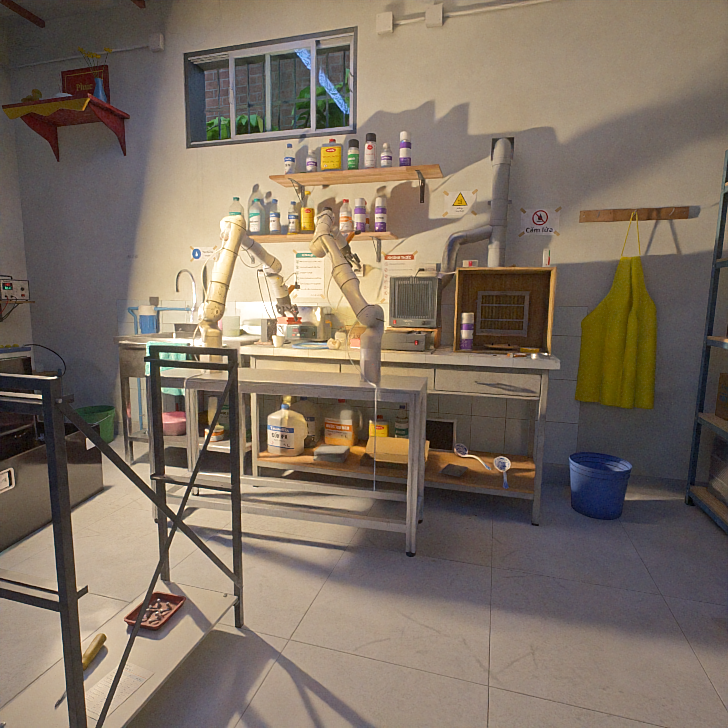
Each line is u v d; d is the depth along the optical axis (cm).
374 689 124.0
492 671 130.8
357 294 194.0
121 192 325.4
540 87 244.8
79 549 191.2
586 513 227.8
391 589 167.6
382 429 277.1
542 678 128.6
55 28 323.2
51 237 347.6
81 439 233.3
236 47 289.5
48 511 212.9
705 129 227.3
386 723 114.0
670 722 115.5
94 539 199.4
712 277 228.4
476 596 164.3
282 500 241.5
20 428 237.1
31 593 87.8
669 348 243.7
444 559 188.0
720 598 165.2
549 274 232.7
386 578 174.3
